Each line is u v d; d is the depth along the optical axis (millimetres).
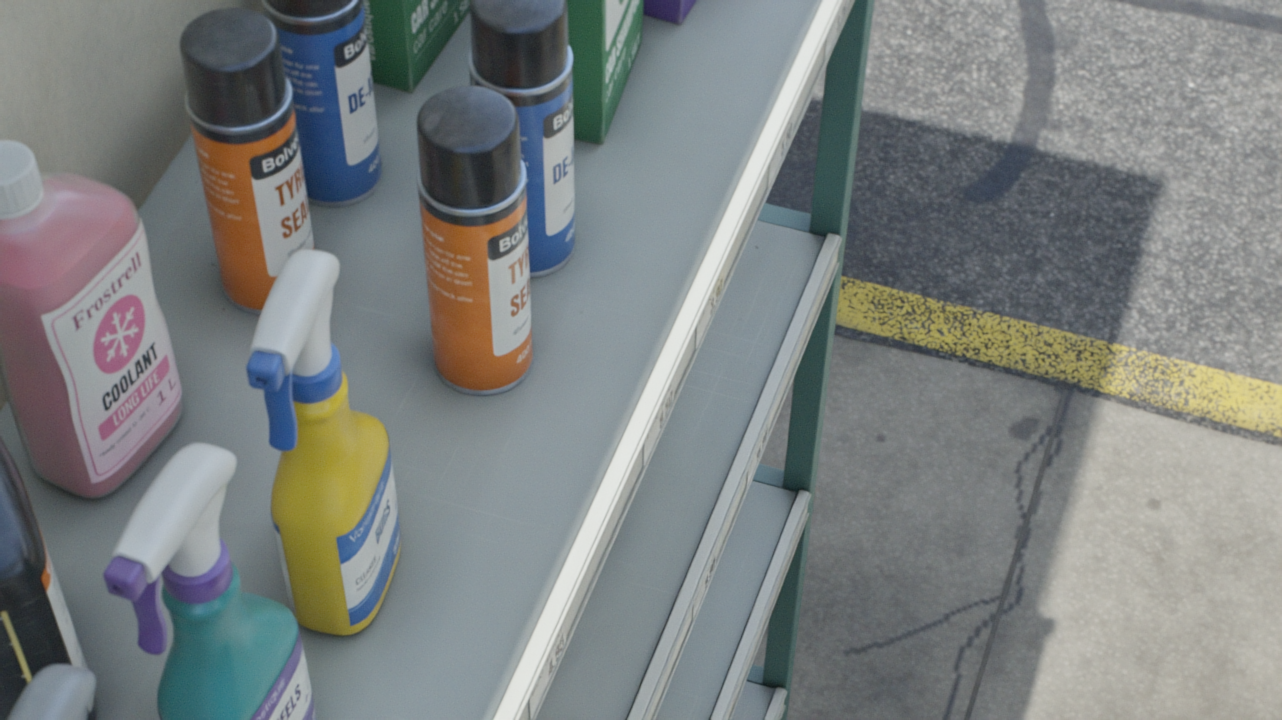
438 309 1321
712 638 2135
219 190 1323
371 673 1245
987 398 3082
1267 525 2958
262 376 1046
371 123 1433
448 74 1548
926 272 3229
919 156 3376
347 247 1444
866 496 2973
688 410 1823
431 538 1303
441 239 1266
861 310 3175
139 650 1251
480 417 1360
